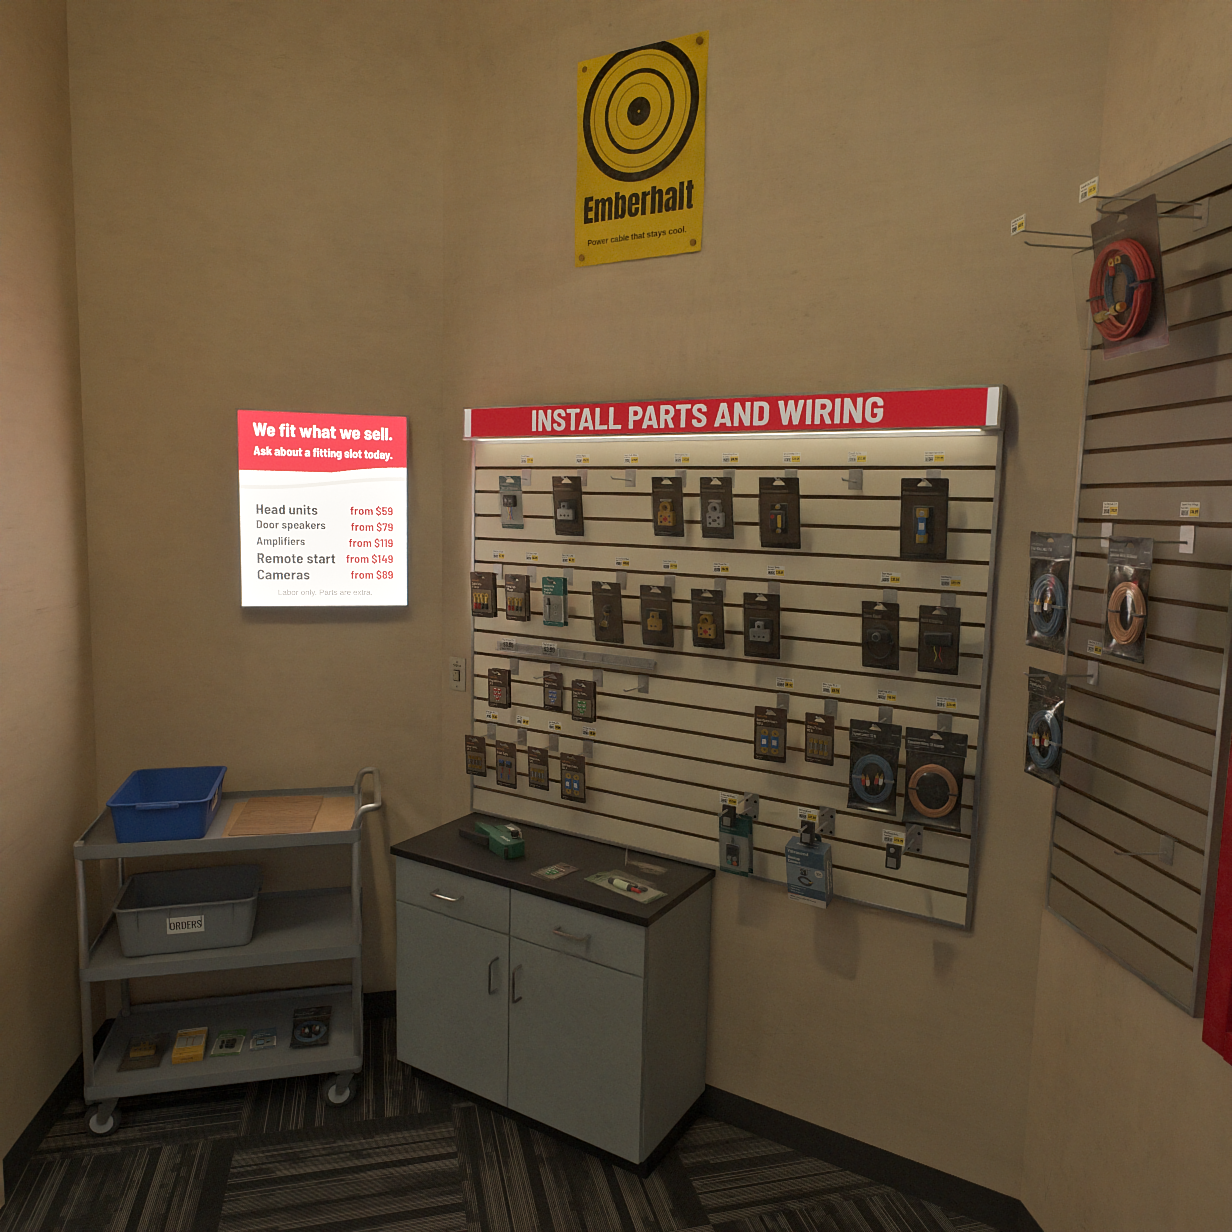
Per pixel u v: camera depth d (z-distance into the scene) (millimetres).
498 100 2959
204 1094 2922
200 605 3070
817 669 2567
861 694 2496
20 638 2550
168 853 2644
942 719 2389
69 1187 2520
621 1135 2554
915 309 2361
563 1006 2620
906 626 2419
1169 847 1862
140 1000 3167
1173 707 1859
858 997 2591
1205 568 1779
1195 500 1805
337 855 3269
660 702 2831
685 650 2758
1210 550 1766
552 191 2884
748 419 2544
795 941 2674
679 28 2625
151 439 2980
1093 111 2125
